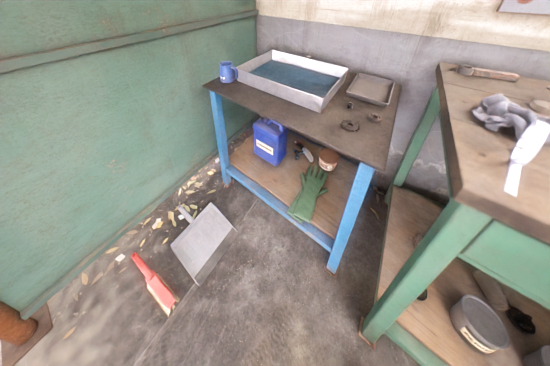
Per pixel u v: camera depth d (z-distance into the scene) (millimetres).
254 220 1045
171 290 811
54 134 624
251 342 695
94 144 724
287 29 1183
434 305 653
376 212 1078
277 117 693
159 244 952
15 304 660
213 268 872
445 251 397
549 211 283
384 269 734
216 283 830
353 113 712
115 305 775
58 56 570
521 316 610
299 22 1118
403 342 599
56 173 655
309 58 1074
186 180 1138
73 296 797
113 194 831
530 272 323
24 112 559
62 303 780
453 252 388
